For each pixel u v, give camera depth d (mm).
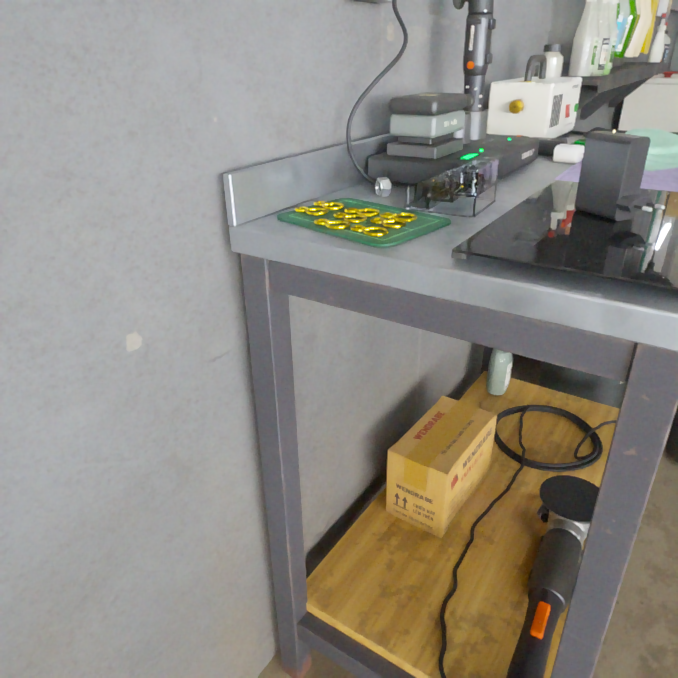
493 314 522
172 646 803
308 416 960
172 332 656
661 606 1157
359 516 1251
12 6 436
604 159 593
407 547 1077
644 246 526
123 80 527
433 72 1029
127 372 616
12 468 531
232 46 625
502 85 1116
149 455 674
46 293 516
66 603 624
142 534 697
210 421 751
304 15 709
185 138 603
